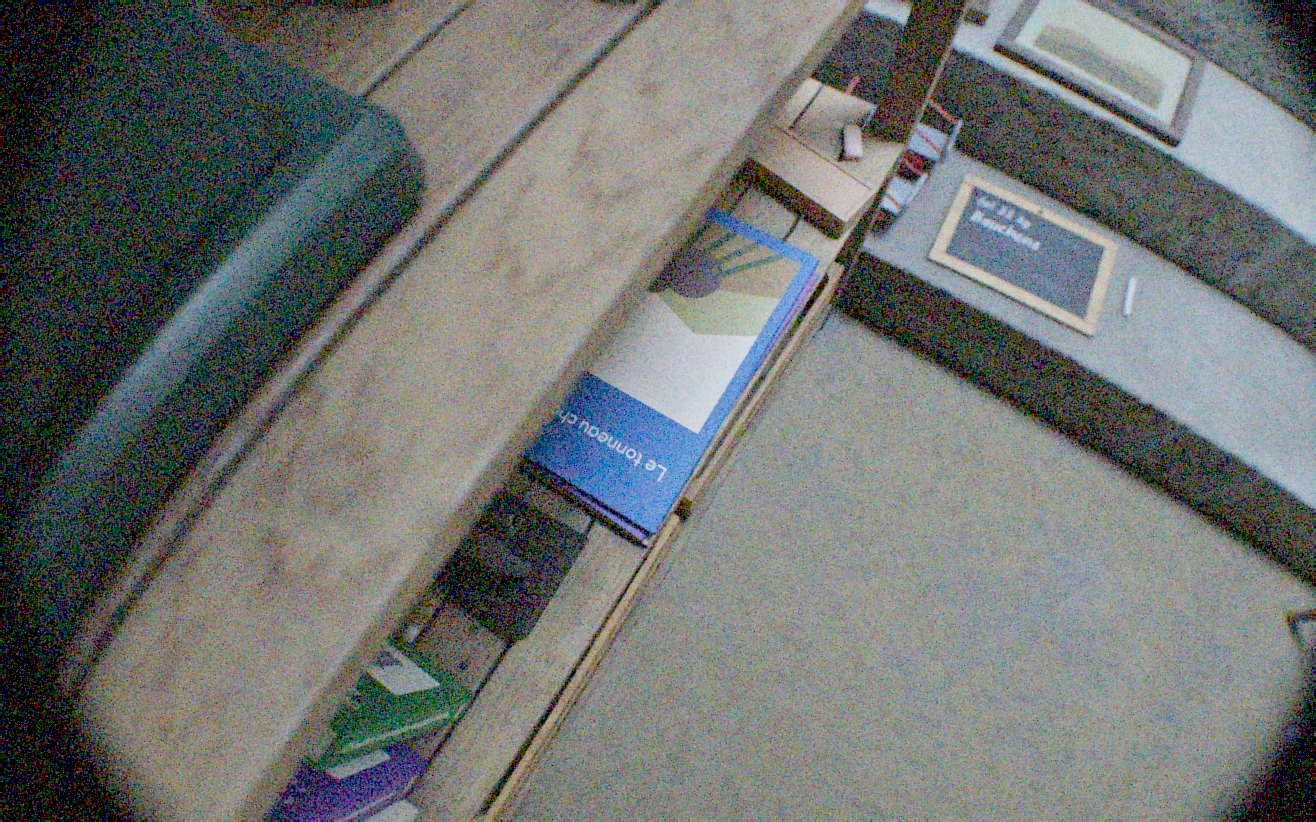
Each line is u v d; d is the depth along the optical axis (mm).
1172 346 875
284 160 134
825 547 947
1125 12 874
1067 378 909
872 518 963
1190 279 919
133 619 125
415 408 144
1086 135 850
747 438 909
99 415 112
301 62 188
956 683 872
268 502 135
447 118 177
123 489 119
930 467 993
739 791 823
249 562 130
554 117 176
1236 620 890
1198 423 829
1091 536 948
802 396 1039
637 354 536
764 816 811
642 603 825
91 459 111
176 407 123
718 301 555
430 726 391
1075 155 887
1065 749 832
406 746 442
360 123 138
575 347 150
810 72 202
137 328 118
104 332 114
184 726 117
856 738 847
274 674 121
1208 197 804
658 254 166
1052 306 889
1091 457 996
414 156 154
